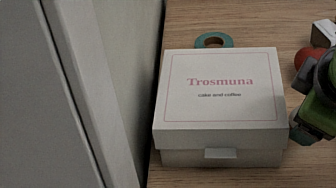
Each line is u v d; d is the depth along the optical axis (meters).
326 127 0.419
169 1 0.901
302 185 0.525
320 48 0.647
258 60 0.590
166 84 0.573
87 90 0.310
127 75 0.527
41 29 0.263
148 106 0.686
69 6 0.274
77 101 0.312
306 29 0.774
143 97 0.640
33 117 0.322
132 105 0.552
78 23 0.293
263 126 0.498
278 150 0.527
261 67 0.578
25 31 0.265
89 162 0.358
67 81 0.302
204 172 0.559
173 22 0.837
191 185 0.546
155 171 0.569
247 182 0.539
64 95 0.303
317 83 0.397
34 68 0.287
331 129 0.416
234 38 0.775
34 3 0.250
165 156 0.556
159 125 0.518
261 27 0.793
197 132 0.511
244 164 0.553
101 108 0.347
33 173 0.376
